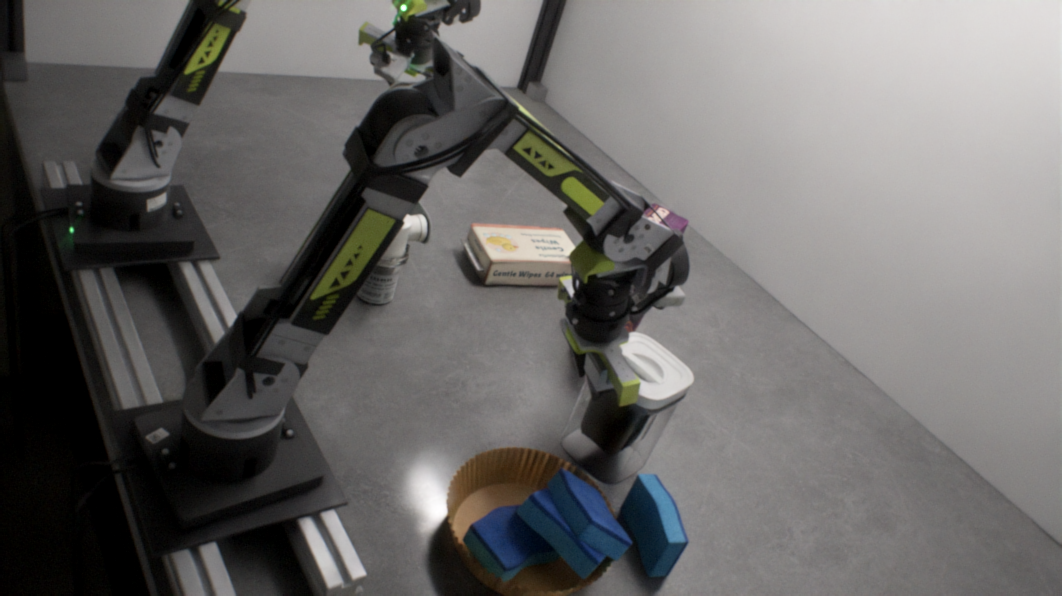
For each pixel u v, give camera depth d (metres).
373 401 1.030
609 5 1.860
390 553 0.856
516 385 1.140
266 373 0.742
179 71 0.974
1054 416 1.206
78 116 1.365
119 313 0.963
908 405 1.389
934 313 1.336
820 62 1.452
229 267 1.161
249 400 0.756
